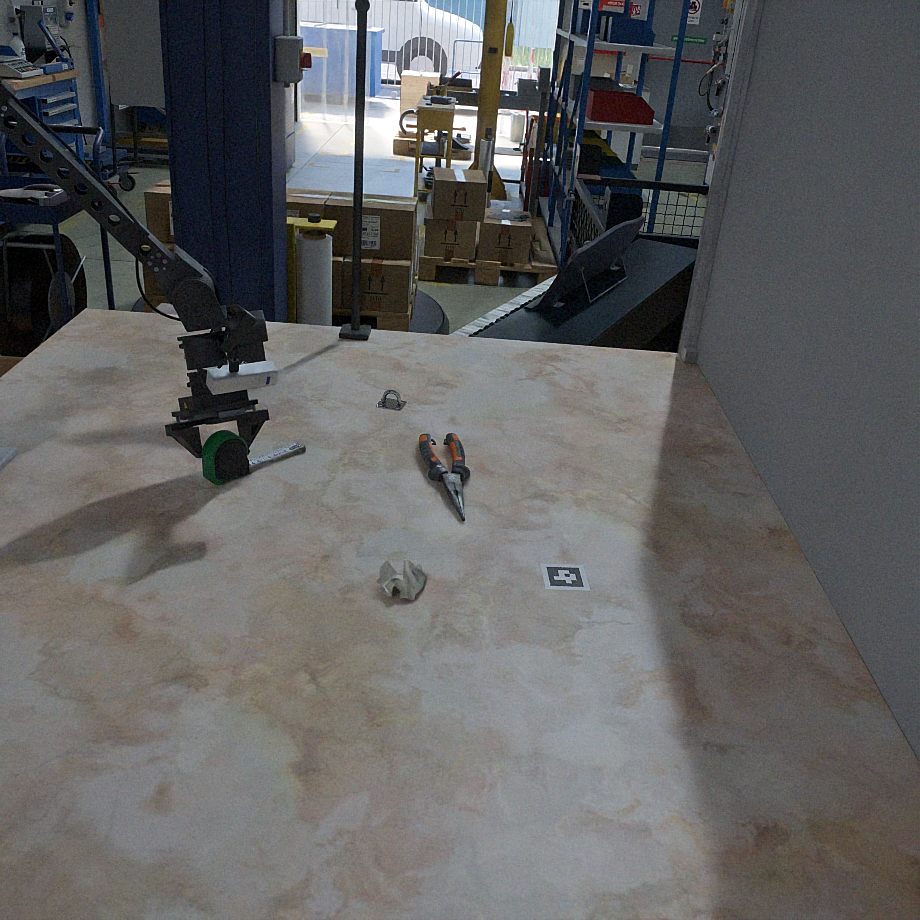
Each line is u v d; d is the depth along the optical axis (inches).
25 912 27.28
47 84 218.45
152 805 31.27
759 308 59.57
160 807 31.22
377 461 55.07
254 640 39.51
